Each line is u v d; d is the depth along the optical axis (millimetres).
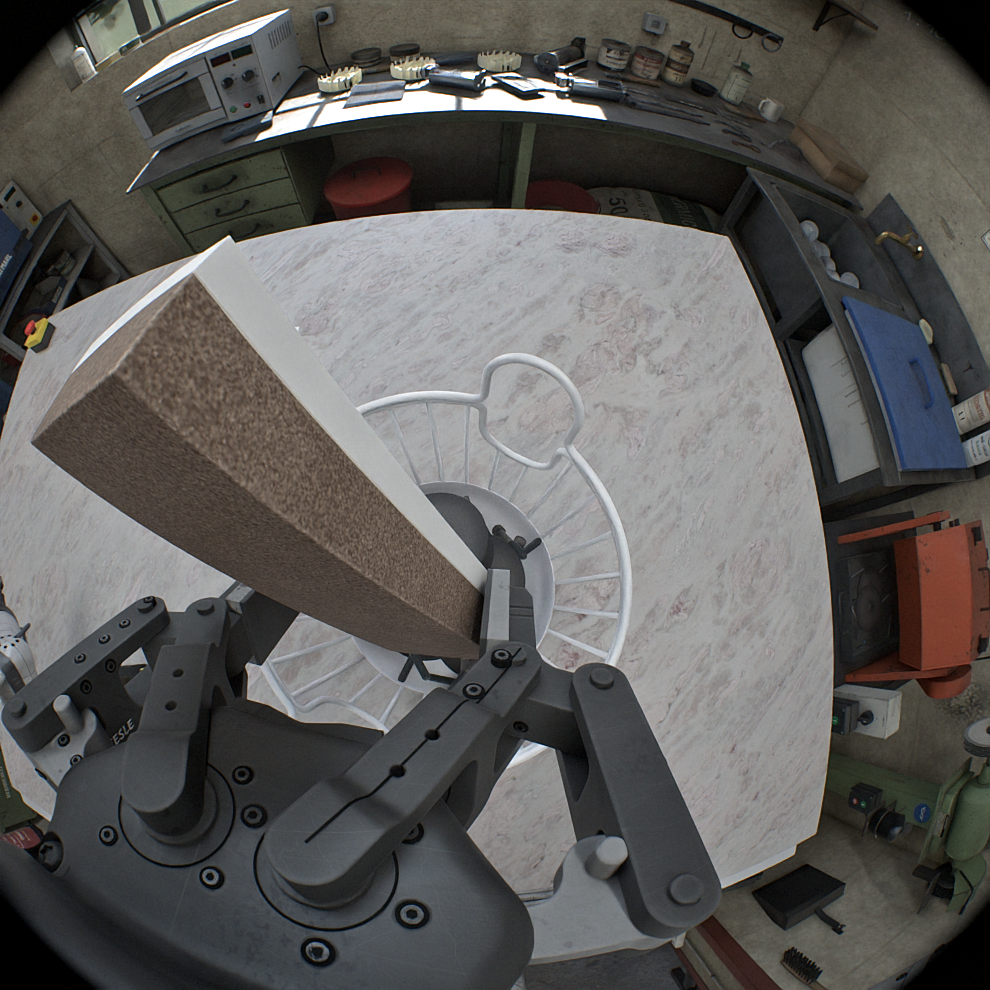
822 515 1317
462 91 771
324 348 619
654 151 1324
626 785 55
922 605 563
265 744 56
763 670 538
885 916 336
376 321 635
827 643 551
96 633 66
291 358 54
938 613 524
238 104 664
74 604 482
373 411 326
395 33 771
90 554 508
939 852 400
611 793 53
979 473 615
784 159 832
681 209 1415
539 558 537
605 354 643
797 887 661
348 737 63
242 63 534
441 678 465
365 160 1136
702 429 624
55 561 495
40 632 455
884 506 1047
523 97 773
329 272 657
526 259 683
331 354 616
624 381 634
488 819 470
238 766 50
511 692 76
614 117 773
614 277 687
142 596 504
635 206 1397
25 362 588
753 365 665
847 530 858
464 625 113
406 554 85
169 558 524
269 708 65
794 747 506
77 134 590
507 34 816
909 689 828
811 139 791
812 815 470
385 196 1084
